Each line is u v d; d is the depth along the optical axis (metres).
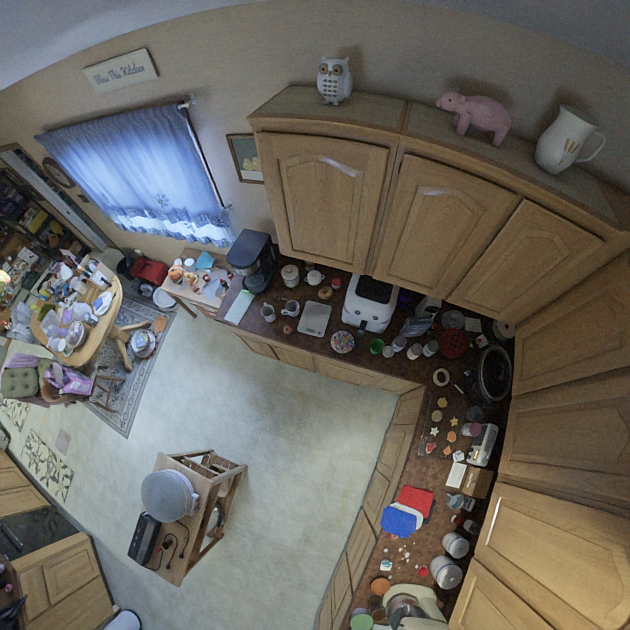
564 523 0.441
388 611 0.849
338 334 1.575
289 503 1.986
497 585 0.525
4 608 0.721
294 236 1.127
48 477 1.892
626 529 0.286
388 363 1.551
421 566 1.037
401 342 1.488
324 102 0.609
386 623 0.901
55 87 0.733
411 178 0.657
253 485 2.051
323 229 1.017
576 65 0.341
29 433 2.079
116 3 0.334
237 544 1.803
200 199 1.381
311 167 0.739
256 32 0.530
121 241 2.562
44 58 0.538
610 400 0.455
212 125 0.945
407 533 1.094
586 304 0.634
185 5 0.417
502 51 0.399
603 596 0.260
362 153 0.635
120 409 2.285
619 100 0.347
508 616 0.427
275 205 0.959
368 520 1.572
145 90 0.767
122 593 1.471
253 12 0.470
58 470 1.941
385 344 1.596
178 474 1.262
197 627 1.398
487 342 1.475
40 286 2.746
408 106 0.626
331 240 1.067
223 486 1.924
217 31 0.532
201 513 1.225
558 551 0.409
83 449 2.079
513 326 1.461
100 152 1.091
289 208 0.965
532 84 0.434
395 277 1.160
